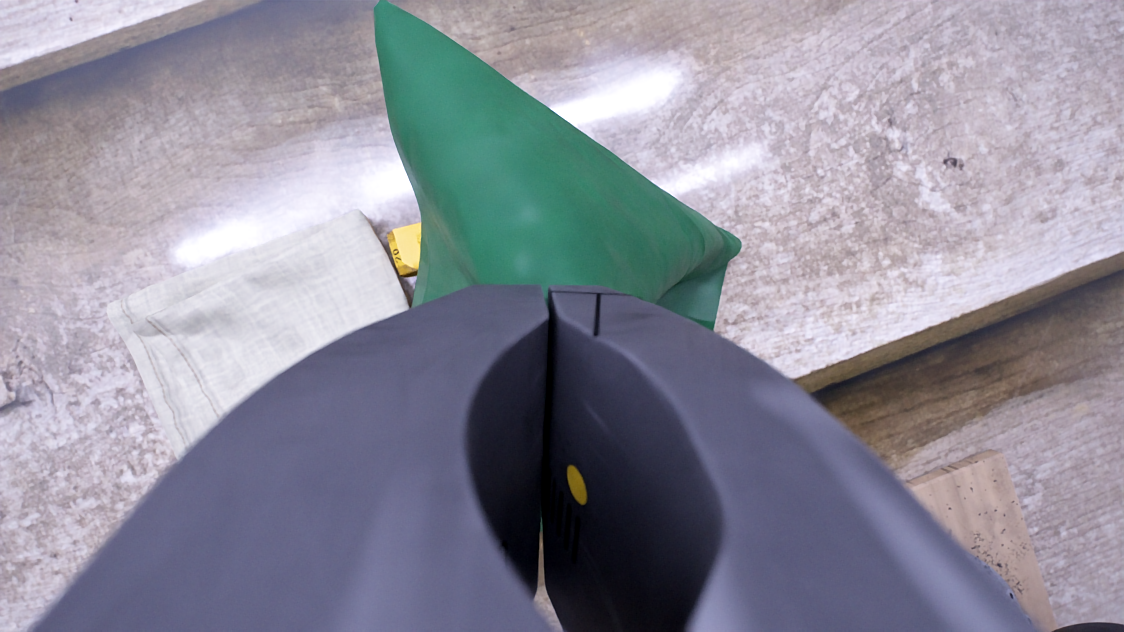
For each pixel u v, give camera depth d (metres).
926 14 0.245
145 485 0.237
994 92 0.249
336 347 0.058
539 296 0.087
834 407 0.253
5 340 0.230
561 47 0.236
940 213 0.250
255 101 0.231
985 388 0.257
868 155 0.247
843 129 0.246
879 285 0.251
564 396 0.078
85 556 0.238
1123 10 0.250
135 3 0.226
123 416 0.235
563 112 0.238
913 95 0.246
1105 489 0.263
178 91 0.229
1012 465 0.260
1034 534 0.262
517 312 0.075
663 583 0.052
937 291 0.252
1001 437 0.258
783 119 0.244
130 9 0.226
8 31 0.224
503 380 0.061
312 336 0.229
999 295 0.254
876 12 0.243
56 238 0.229
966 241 0.252
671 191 0.243
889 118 0.246
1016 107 0.250
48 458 0.234
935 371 0.255
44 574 0.237
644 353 0.059
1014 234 0.253
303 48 0.230
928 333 0.253
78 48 0.225
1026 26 0.248
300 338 0.229
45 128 0.227
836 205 0.247
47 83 0.226
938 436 0.257
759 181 0.245
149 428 0.236
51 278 0.230
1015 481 0.260
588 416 0.072
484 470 0.058
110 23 0.226
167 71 0.228
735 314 0.248
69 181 0.228
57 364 0.232
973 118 0.249
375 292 0.224
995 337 0.255
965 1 0.245
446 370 0.053
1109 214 0.255
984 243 0.252
